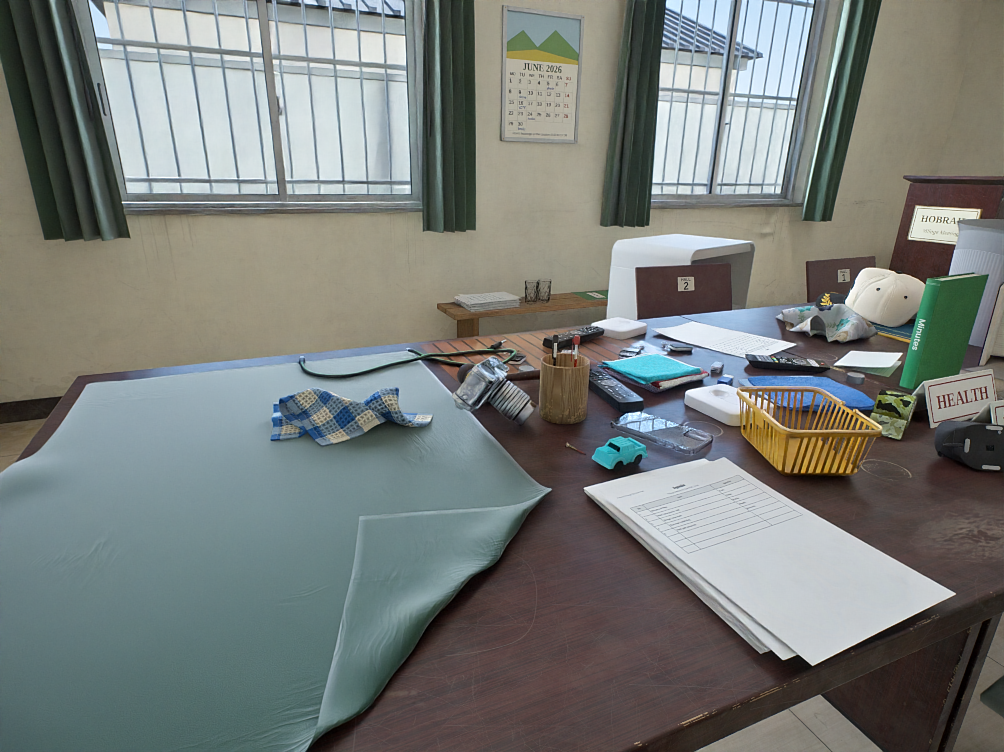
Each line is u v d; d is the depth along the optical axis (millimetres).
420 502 746
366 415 933
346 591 589
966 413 1030
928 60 4318
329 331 3184
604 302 3442
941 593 579
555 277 3641
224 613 558
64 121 2358
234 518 707
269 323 3046
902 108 4366
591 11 3209
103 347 2783
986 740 1282
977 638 1108
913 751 1189
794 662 515
